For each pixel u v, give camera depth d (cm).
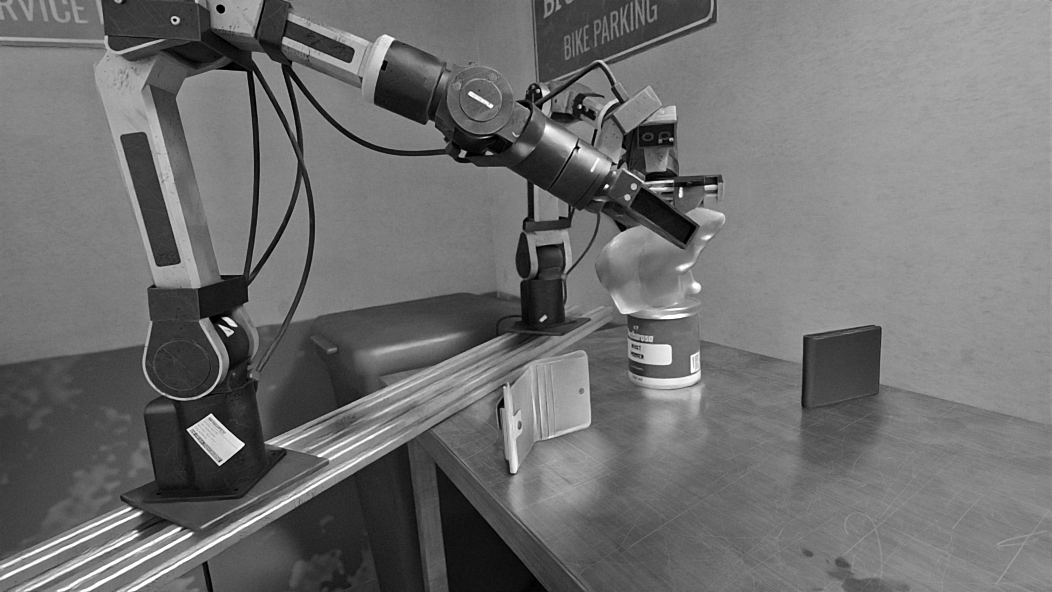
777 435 61.1
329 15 148.4
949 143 64.2
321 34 45.4
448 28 163.9
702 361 89.1
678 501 49.5
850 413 65.4
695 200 60.9
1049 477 49.1
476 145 50.7
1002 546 40.6
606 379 83.8
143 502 48.6
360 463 59.9
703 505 48.6
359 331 121.3
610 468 56.4
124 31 41.4
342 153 154.3
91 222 130.0
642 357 78.6
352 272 159.6
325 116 52.6
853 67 72.4
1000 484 48.5
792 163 82.1
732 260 94.7
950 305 66.6
